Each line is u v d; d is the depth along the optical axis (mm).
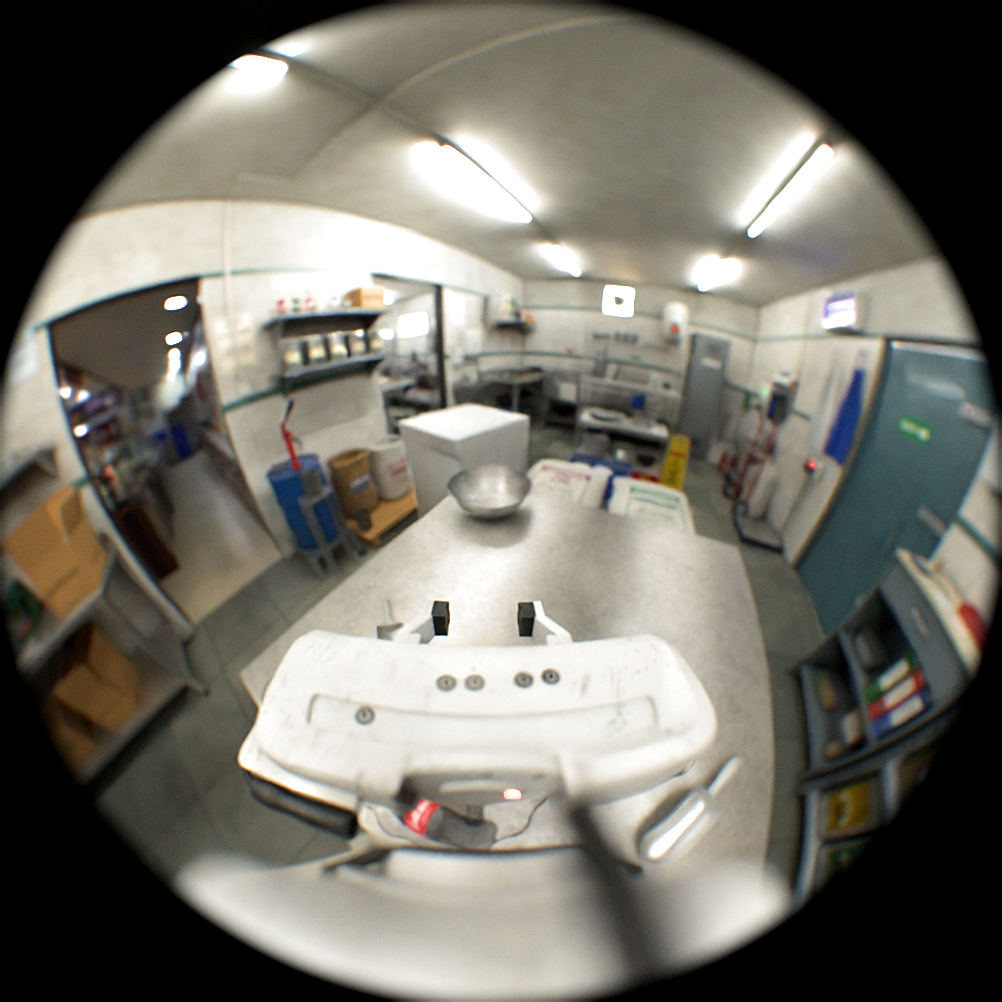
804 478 1515
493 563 655
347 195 934
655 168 641
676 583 570
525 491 851
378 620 500
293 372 1221
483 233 1921
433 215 1474
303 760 51
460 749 60
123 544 580
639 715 79
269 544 1857
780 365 1928
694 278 2196
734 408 3206
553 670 103
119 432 2250
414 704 84
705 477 2991
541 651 115
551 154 721
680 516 1080
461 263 2455
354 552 1700
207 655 913
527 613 154
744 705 284
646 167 658
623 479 1423
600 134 495
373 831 170
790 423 1791
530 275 3476
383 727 74
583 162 752
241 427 1213
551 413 4566
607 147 581
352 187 863
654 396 3312
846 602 784
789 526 1658
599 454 2873
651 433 2416
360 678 92
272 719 61
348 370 1831
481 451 1529
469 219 1604
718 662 375
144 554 1085
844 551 925
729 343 2505
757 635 400
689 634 445
